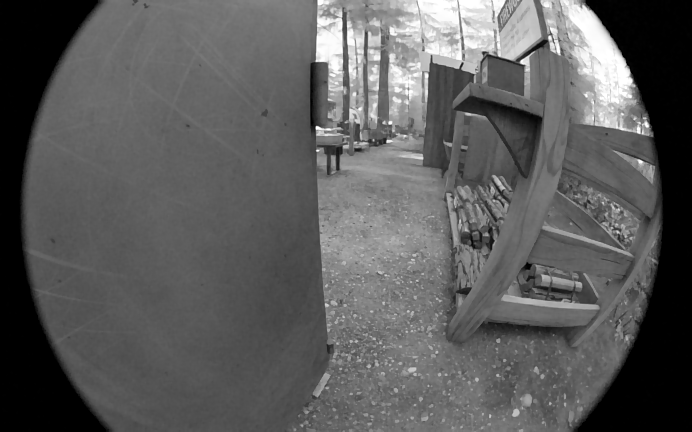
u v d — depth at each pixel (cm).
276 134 14.1
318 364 36.4
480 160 164.7
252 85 10.4
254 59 9.6
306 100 16.2
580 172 22.3
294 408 28.1
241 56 8.7
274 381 19.6
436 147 332.4
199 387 8.5
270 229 15.9
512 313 46.3
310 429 33.1
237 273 13.0
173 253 8.0
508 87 26.1
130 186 5.2
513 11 18.0
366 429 33.2
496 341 54.3
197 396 8.0
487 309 48.1
